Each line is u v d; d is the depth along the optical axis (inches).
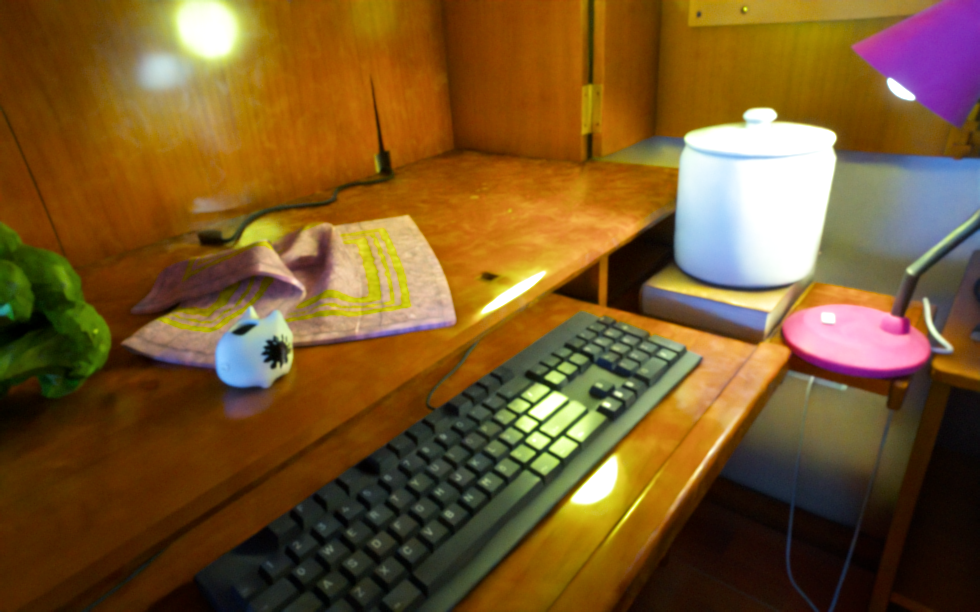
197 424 16.08
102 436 15.94
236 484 14.47
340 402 16.62
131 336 19.78
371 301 21.52
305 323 20.27
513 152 40.60
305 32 33.14
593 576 14.96
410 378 18.16
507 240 26.52
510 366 23.01
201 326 20.37
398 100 38.99
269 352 16.95
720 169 25.44
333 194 34.54
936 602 29.00
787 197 24.99
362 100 36.90
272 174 33.52
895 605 39.64
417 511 16.69
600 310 27.99
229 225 31.32
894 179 35.33
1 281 14.71
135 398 17.44
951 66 19.36
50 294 15.74
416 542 15.83
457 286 22.59
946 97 19.57
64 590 12.11
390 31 37.34
